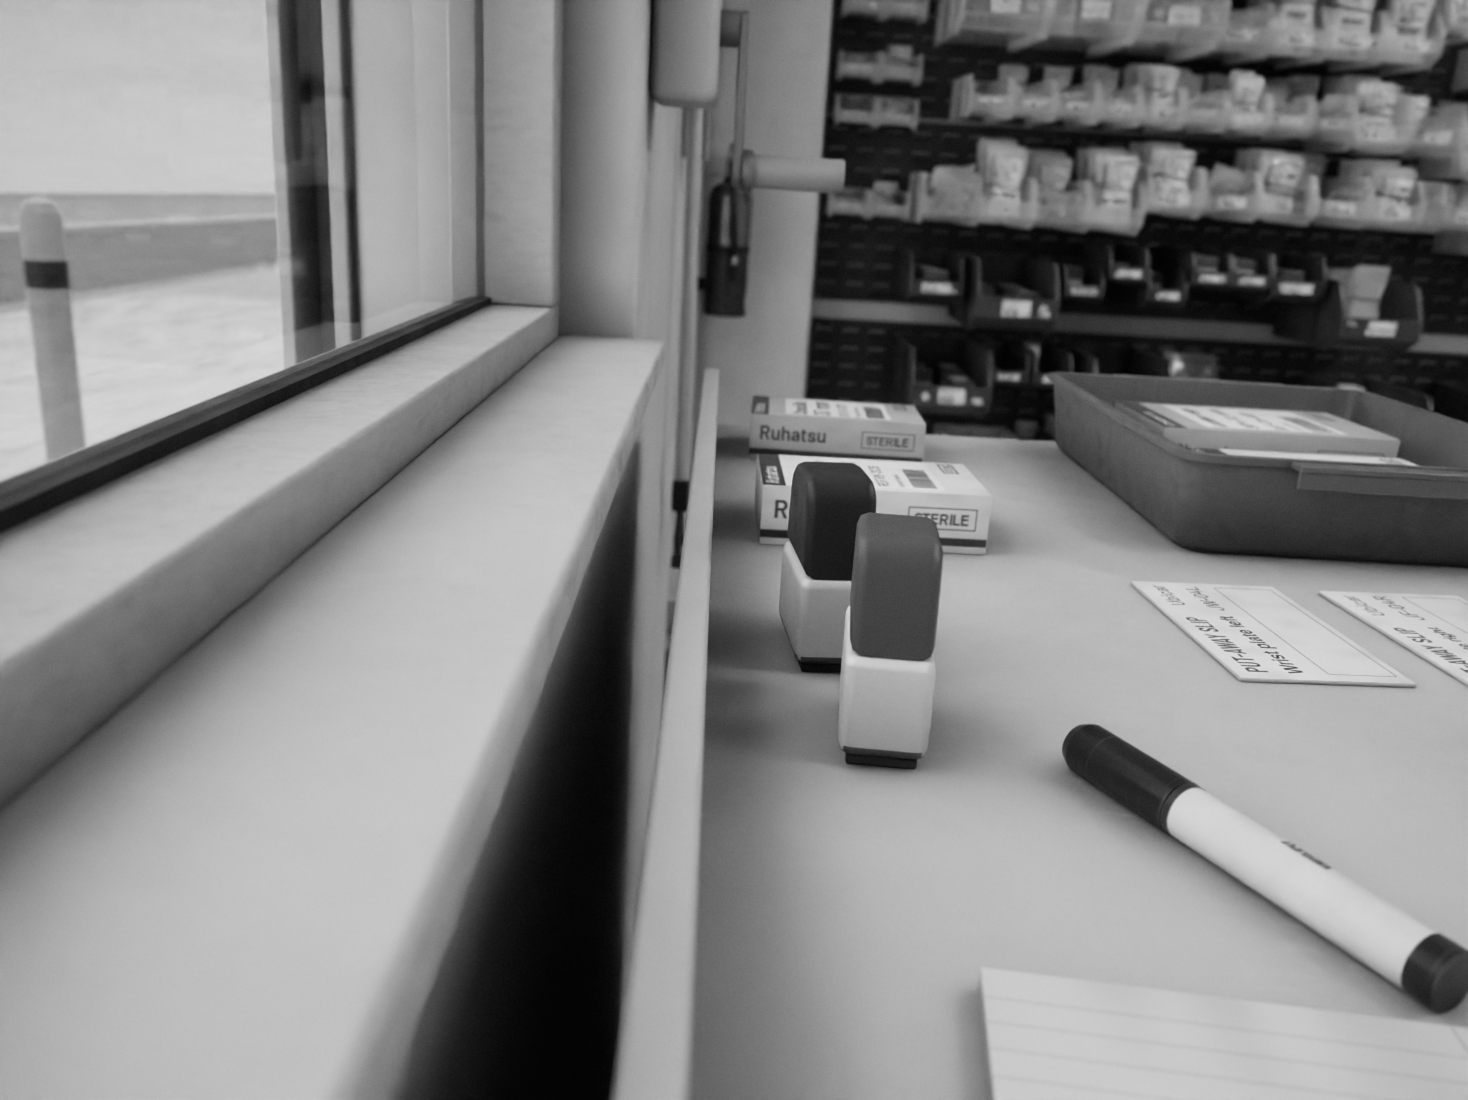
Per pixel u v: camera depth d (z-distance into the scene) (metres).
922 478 0.665
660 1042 0.197
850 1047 0.263
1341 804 0.388
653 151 0.949
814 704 0.441
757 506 0.672
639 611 1.083
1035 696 0.461
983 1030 0.266
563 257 0.837
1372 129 2.932
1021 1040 0.258
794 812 0.363
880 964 0.293
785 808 0.365
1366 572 0.656
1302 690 0.483
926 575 0.378
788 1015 0.272
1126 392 0.943
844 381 3.369
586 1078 0.750
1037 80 3.146
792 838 0.348
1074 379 0.941
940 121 3.176
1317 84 3.079
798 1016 0.272
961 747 0.413
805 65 2.963
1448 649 0.534
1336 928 0.304
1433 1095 0.249
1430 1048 0.264
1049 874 0.337
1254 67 3.145
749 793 0.373
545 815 0.477
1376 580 0.642
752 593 0.560
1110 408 0.781
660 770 0.289
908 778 0.388
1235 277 3.030
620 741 0.912
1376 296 3.068
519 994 0.429
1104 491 0.812
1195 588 0.601
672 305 1.473
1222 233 3.267
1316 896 0.311
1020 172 2.986
